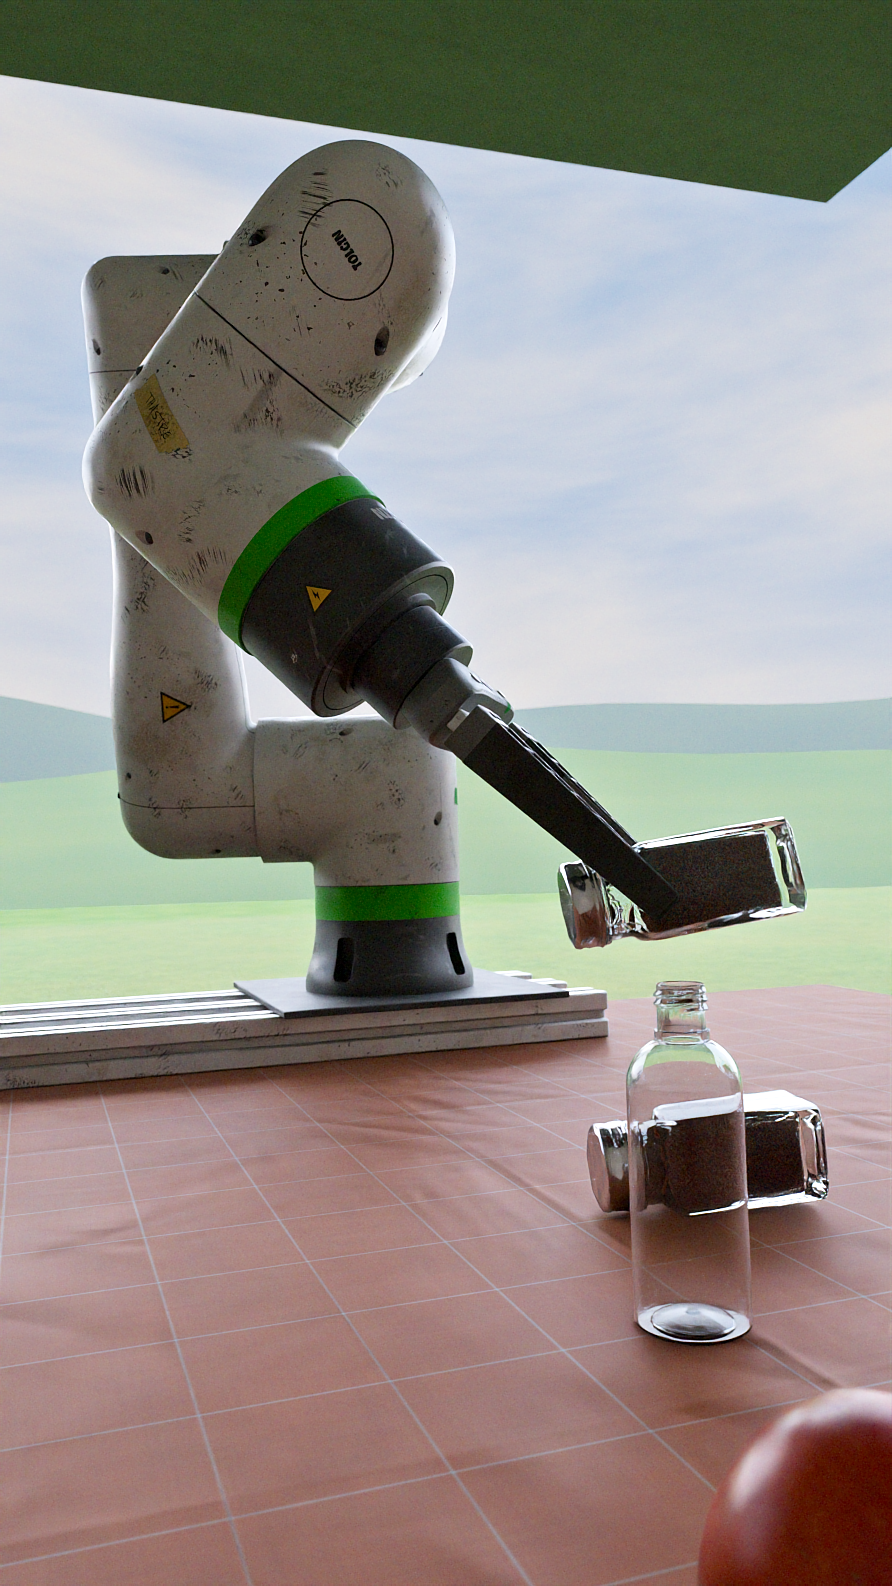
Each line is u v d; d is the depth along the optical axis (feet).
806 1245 1.692
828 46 12.063
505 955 33.073
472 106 12.866
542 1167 2.139
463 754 1.749
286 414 1.904
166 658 3.390
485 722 1.743
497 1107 2.637
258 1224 1.863
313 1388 1.291
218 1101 2.791
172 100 12.606
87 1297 1.577
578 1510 1.040
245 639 1.949
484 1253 1.699
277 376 1.873
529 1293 1.544
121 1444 1.181
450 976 3.513
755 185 14.601
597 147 13.698
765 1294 1.516
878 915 44.360
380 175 1.801
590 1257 1.670
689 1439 1.157
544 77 12.415
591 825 1.751
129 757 3.498
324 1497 1.073
